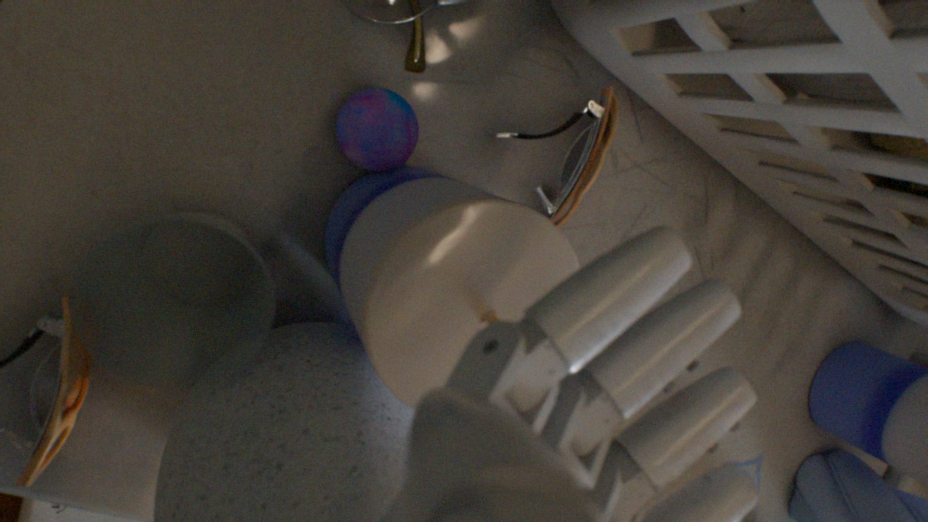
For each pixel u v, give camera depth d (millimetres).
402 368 156
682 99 244
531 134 277
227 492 154
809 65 153
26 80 199
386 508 156
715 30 171
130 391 237
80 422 232
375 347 152
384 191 202
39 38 198
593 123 274
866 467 404
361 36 237
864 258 317
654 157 307
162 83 214
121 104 211
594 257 309
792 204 299
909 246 248
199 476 162
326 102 238
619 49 233
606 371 99
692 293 104
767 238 354
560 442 92
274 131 233
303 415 171
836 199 364
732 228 341
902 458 350
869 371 378
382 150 217
